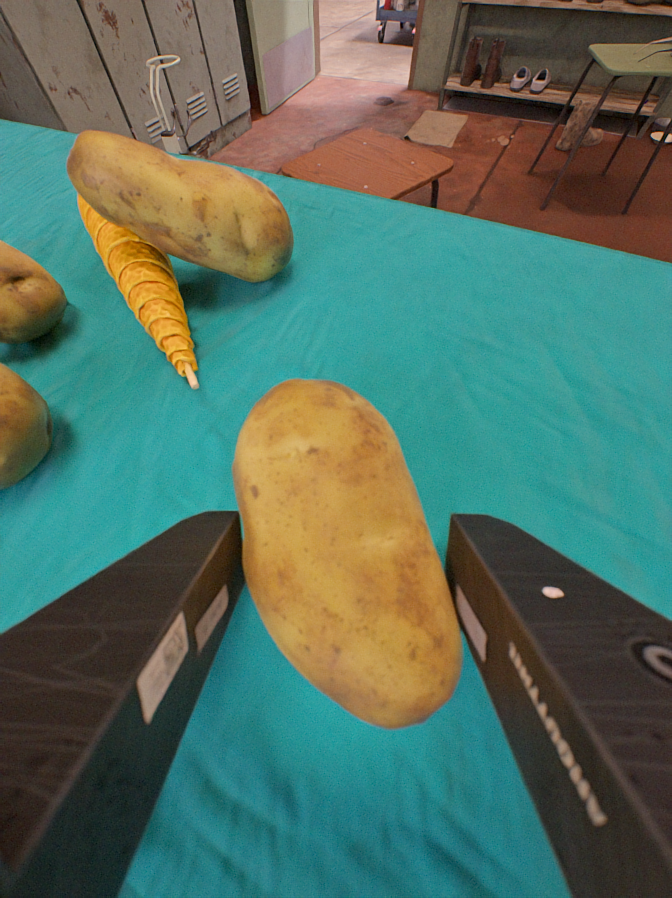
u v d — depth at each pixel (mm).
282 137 2071
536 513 124
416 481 133
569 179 1676
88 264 216
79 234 234
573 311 175
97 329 185
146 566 73
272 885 82
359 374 161
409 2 2954
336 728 97
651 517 122
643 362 156
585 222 1488
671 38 1181
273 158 1933
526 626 55
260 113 2284
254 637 109
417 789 90
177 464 141
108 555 124
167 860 85
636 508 124
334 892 81
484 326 172
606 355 159
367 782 91
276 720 98
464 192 1655
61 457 146
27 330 162
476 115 2110
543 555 74
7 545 128
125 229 171
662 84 1829
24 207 258
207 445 145
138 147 135
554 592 62
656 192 1587
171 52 1546
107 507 133
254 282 192
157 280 163
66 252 224
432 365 161
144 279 160
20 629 57
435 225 219
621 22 1751
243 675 104
